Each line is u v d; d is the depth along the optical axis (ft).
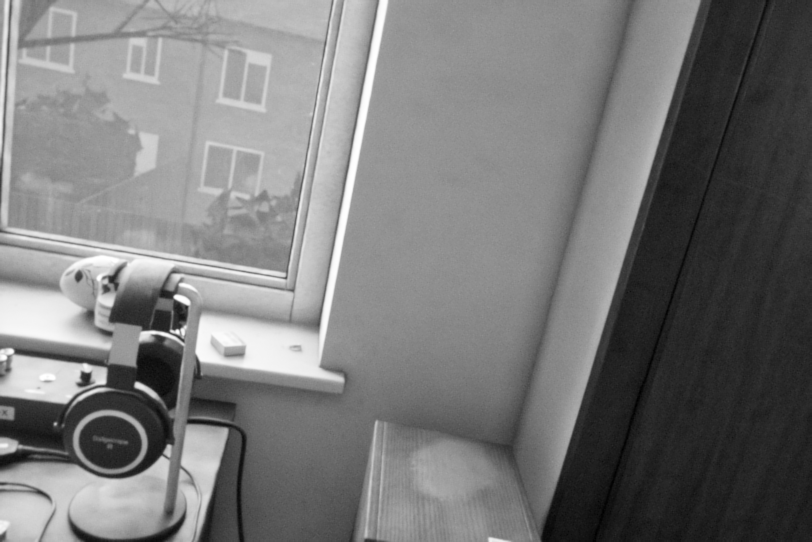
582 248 3.049
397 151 3.031
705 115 2.437
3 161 3.494
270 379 3.132
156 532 2.153
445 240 3.171
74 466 2.445
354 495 3.495
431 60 2.939
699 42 2.363
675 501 2.894
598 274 2.846
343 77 3.481
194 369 2.371
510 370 3.397
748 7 2.347
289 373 3.145
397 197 3.089
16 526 2.092
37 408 2.560
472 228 3.170
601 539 2.907
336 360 3.276
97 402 1.877
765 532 2.996
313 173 3.651
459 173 3.091
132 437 1.902
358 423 3.383
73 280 3.173
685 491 2.886
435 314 3.268
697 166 2.487
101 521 2.150
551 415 3.079
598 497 2.842
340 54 3.448
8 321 3.060
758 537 2.999
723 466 2.872
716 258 2.599
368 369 3.308
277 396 3.294
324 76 3.519
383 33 2.886
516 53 2.971
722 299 2.651
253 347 3.351
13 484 2.258
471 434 3.474
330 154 3.581
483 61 2.965
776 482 2.927
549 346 3.235
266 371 3.124
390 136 3.009
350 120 3.545
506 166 3.106
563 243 3.242
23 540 2.041
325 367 3.280
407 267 3.187
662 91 2.569
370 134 2.997
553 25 2.956
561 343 3.103
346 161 3.601
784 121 2.478
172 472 2.227
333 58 3.500
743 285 2.645
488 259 3.221
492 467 2.742
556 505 2.859
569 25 2.964
